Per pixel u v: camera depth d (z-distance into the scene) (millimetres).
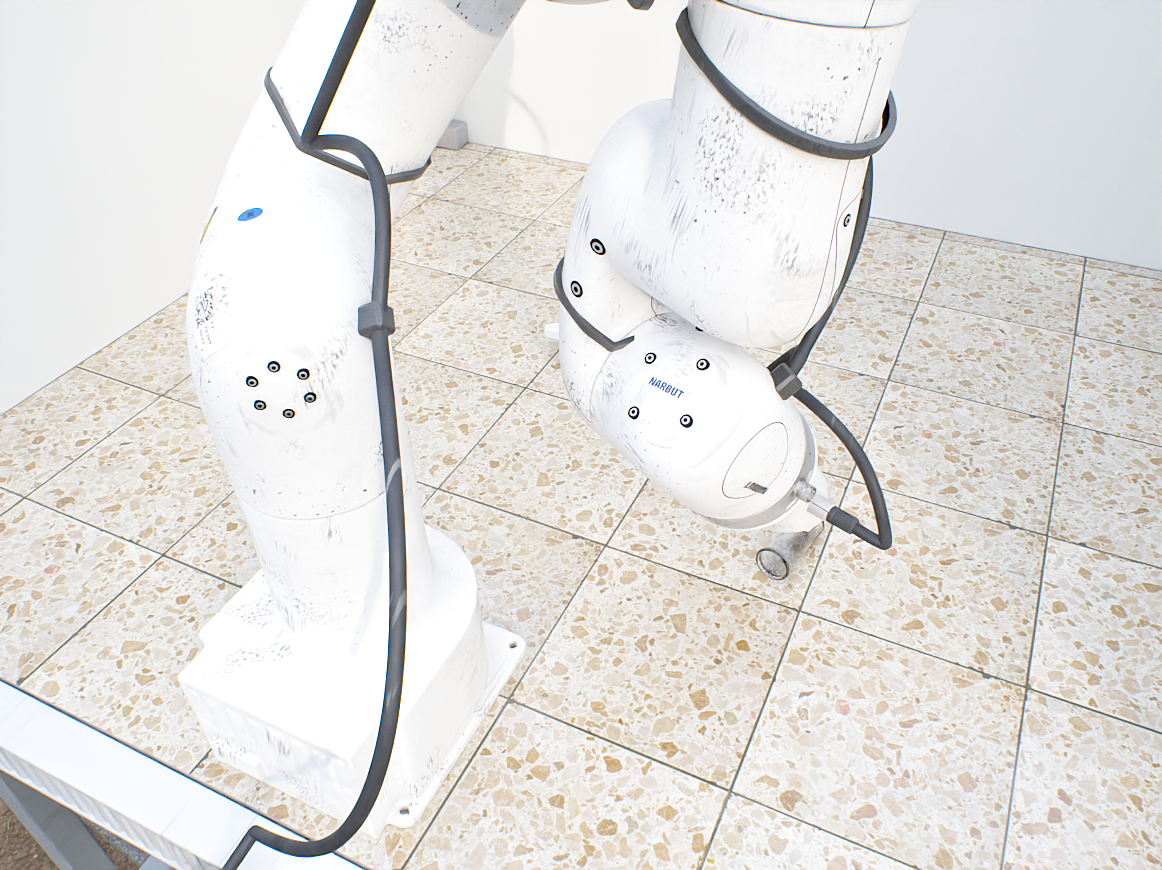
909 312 829
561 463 680
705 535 622
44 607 582
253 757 469
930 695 524
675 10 931
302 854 388
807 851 457
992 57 833
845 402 730
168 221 829
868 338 798
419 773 464
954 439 694
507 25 418
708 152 337
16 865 1241
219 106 846
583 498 651
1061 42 803
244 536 627
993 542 613
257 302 334
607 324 440
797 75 310
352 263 367
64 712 529
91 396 751
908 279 873
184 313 845
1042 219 896
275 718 432
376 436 384
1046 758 493
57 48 694
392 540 329
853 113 323
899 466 672
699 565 601
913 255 907
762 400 411
